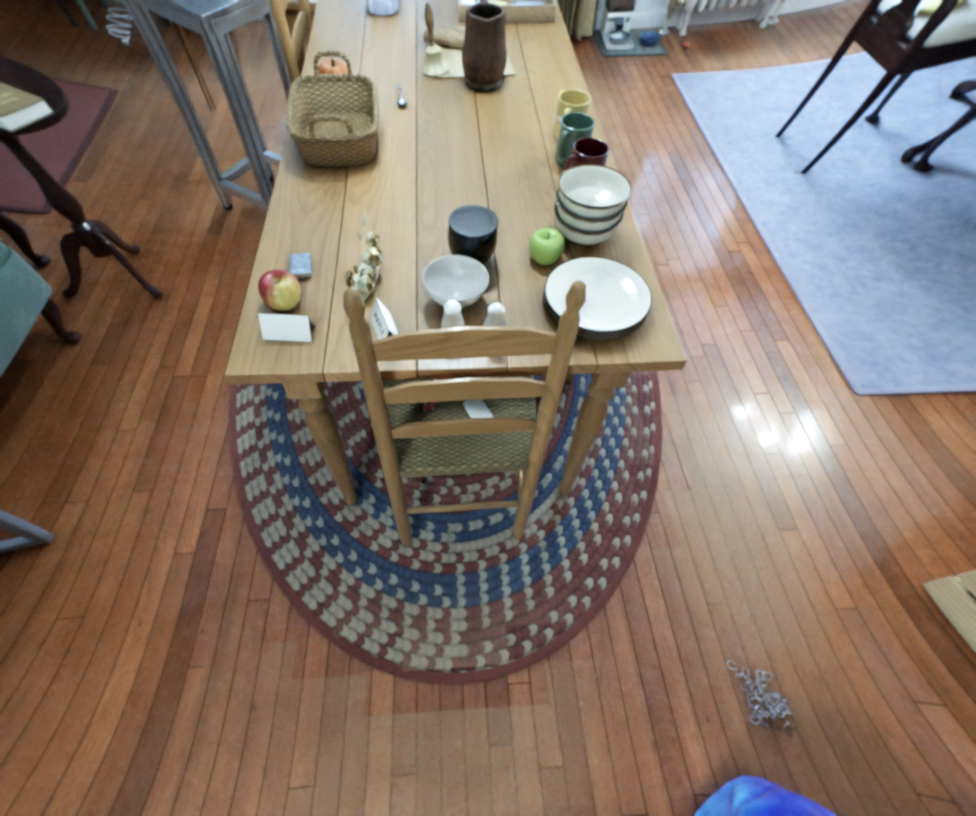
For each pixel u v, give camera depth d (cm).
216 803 120.1
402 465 116.6
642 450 173.4
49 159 252.7
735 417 182.9
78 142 262.1
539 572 149.2
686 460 172.5
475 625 140.7
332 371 94.6
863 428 181.9
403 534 143.0
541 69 164.6
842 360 198.1
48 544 151.5
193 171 256.6
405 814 119.0
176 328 198.9
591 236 111.5
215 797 120.6
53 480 162.5
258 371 94.1
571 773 123.9
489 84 153.4
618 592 147.5
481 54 146.4
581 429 131.6
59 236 225.4
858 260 230.9
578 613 143.3
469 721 129.0
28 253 210.5
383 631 139.3
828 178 265.8
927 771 130.0
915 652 142.7
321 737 126.4
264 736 126.3
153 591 144.4
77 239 193.2
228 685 132.1
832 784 126.4
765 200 255.1
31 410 176.5
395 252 113.9
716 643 140.9
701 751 127.4
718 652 139.7
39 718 129.7
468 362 96.8
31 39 307.1
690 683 135.3
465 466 117.2
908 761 130.4
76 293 205.3
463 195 126.5
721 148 280.9
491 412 125.6
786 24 363.0
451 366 96.2
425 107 149.5
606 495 163.6
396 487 120.2
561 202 111.0
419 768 123.5
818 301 216.0
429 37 154.4
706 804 117.7
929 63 235.2
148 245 225.0
